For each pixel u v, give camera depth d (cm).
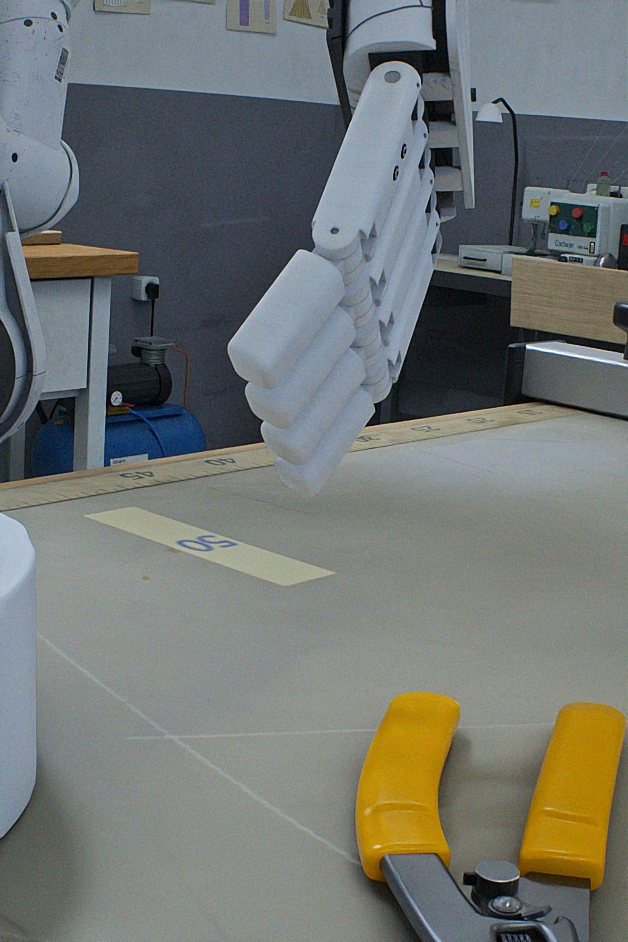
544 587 49.6
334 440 36.1
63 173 120.5
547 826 29.2
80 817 30.4
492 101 416.2
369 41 33.1
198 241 425.1
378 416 435.5
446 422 78.8
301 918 26.9
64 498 57.1
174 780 32.6
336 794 32.5
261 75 429.5
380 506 59.4
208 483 61.3
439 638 43.7
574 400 85.7
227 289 438.3
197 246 425.2
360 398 36.4
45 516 54.3
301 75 442.3
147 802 31.4
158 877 28.1
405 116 32.4
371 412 37.1
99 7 376.6
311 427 34.2
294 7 432.9
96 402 185.5
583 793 30.7
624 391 83.3
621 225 359.6
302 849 29.8
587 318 326.8
